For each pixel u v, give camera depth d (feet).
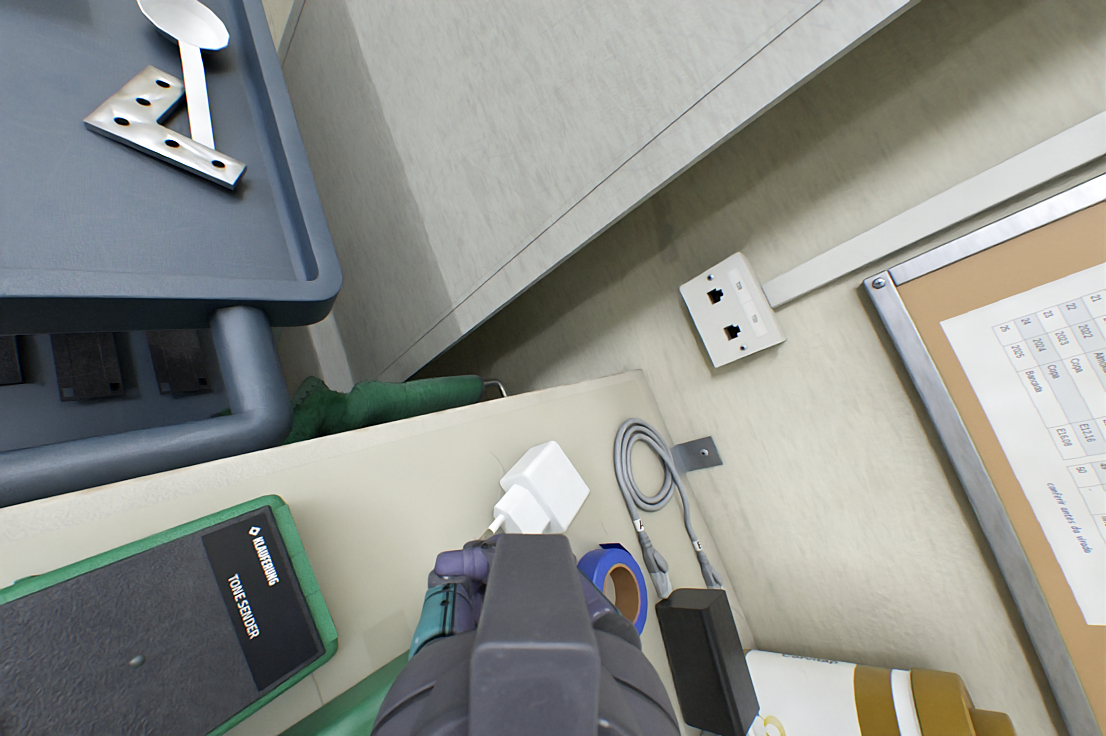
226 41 0.664
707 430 1.134
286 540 0.370
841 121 0.792
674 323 1.147
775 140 0.884
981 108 0.648
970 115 0.659
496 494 0.666
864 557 0.906
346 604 0.455
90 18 0.551
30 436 0.981
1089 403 0.602
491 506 0.650
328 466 0.496
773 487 1.030
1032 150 0.593
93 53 0.540
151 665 0.278
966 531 0.767
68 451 0.370
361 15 1.179
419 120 1.066
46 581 0.260
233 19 0.731
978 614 0.772
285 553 0.362
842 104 0.785
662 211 1.110
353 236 1.377
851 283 0.835
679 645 0.797
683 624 0.792
